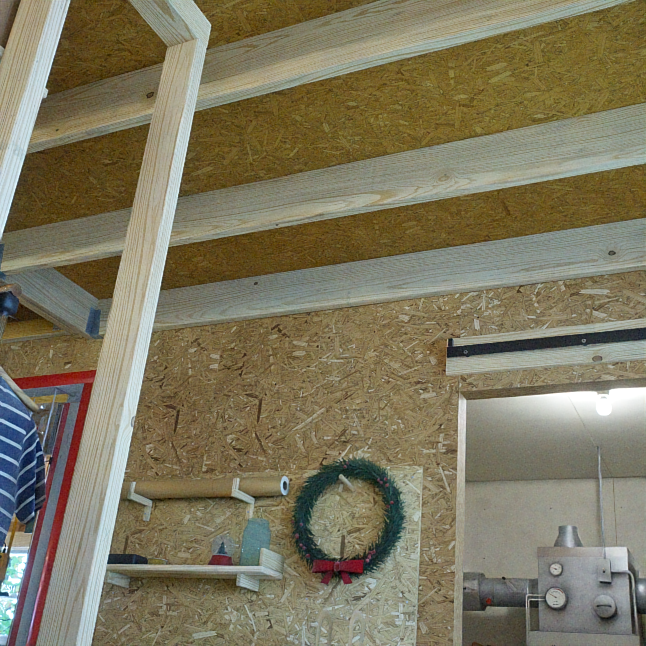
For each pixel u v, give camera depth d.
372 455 3.035
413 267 3.257
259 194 2.915
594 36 2.213
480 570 5.164
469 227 3.093
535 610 4.932
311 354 3.335
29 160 2.959
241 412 3.360
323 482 2.999
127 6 2.266
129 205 3.167
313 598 2.875
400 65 2.374
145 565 3.037
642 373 2.748
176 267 3.577
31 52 1.492
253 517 3.108
